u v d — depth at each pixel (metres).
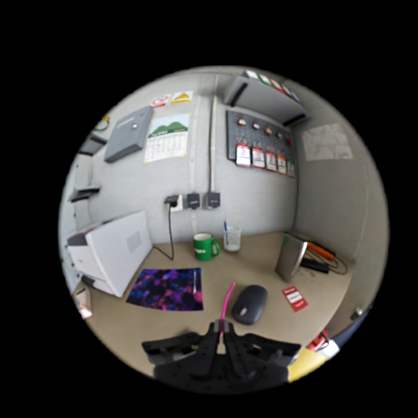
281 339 0.097
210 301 0.220
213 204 0.483
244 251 0.466
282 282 0.263
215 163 0.470
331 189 0.352
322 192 0.430
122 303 0.134
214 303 0.215
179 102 0.221
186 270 0.335
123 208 0.402
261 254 0.434
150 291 0.217
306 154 0.444
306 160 0.469
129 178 0.359
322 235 0.478
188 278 0.297
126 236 0.249
